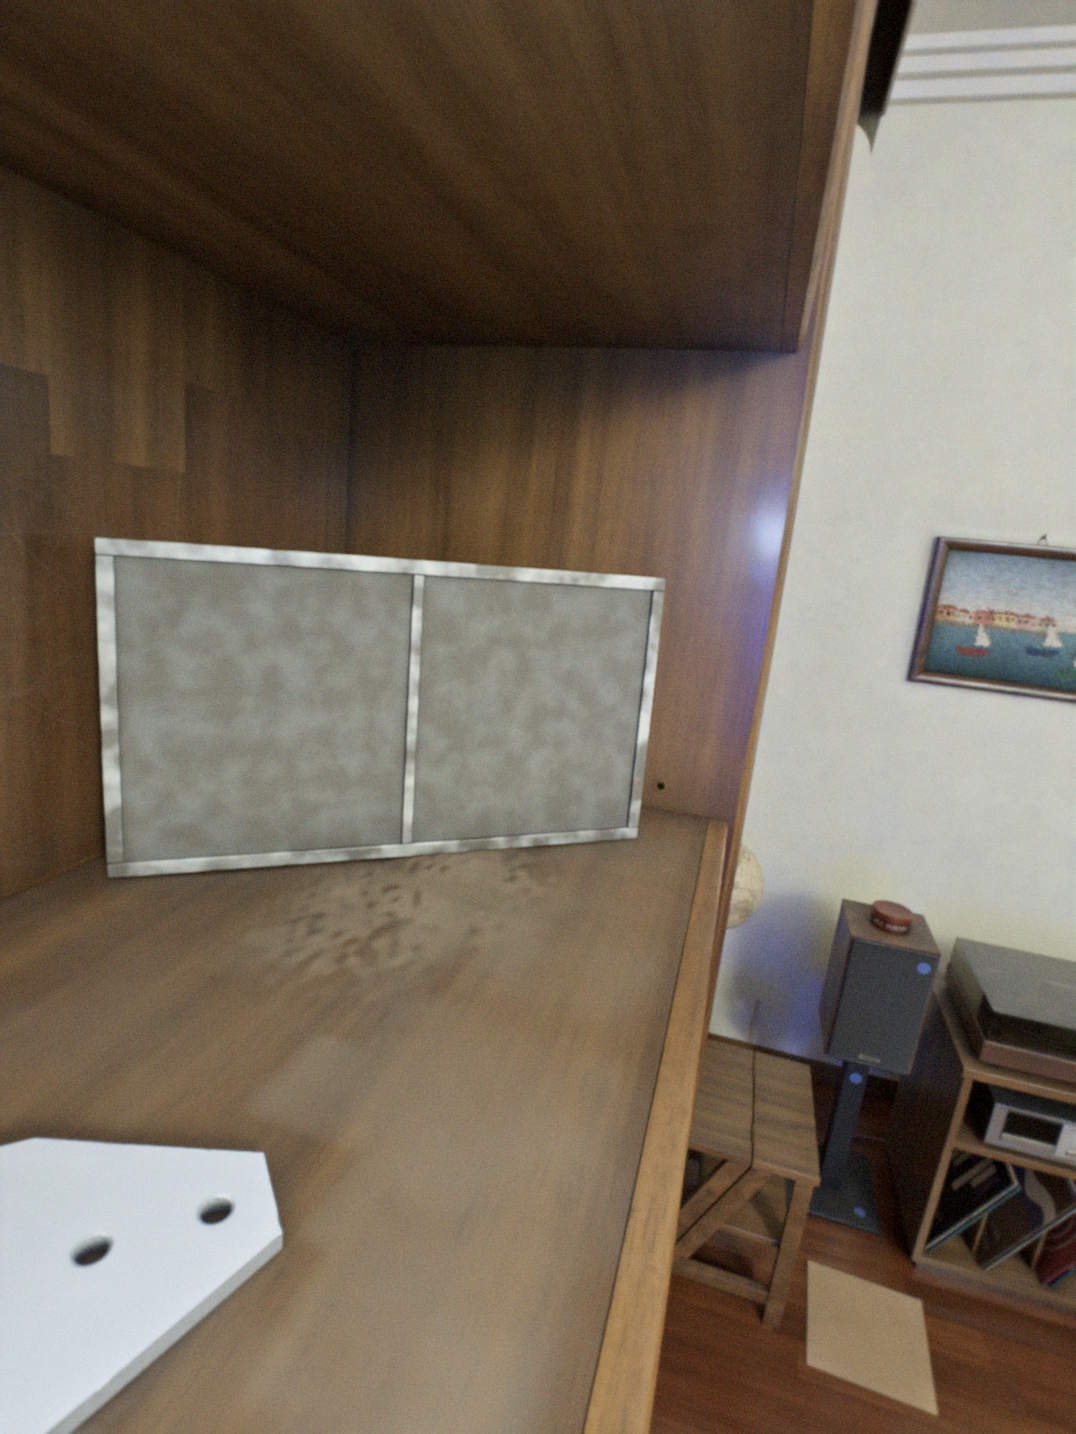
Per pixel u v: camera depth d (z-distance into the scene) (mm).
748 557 500
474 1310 181
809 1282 1828
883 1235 1982
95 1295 169
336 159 269
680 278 358
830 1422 1519
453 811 439
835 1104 2086
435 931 356
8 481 319
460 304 433
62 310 330
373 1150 227
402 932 350
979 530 2105
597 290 387
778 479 485
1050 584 2063
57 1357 156
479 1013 298
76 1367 154
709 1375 1597
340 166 274
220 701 378
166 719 370
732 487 495
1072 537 2038
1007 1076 1687
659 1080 268
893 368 2093
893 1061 1900
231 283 428
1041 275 1942
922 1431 1512
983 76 1868
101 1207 192
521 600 427
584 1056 278
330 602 388
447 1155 227
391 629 403
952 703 2214
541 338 492
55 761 364
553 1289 188
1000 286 1976
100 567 343
